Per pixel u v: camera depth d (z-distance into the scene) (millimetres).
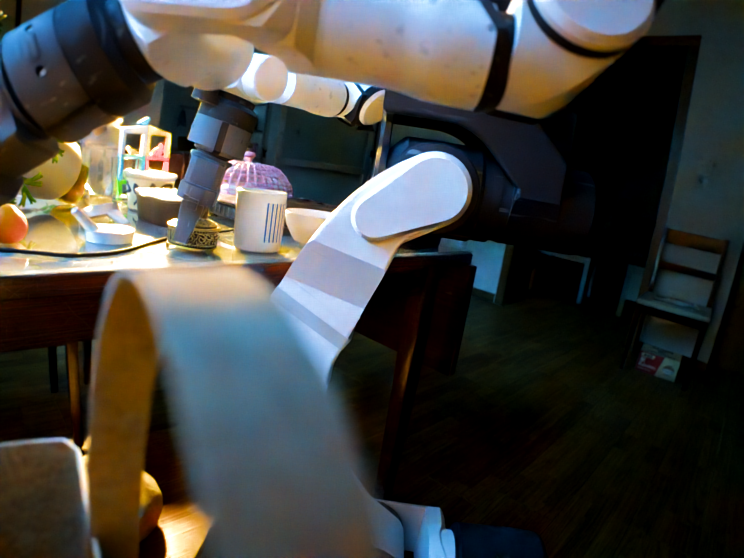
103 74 266
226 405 58
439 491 1347
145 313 132
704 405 2173
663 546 1147
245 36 258
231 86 621
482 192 539
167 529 1024
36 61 252
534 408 1981
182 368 59
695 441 1781
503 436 1716
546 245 574
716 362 2801
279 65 626
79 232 715
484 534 709
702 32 2539
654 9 233
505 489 1384
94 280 522
